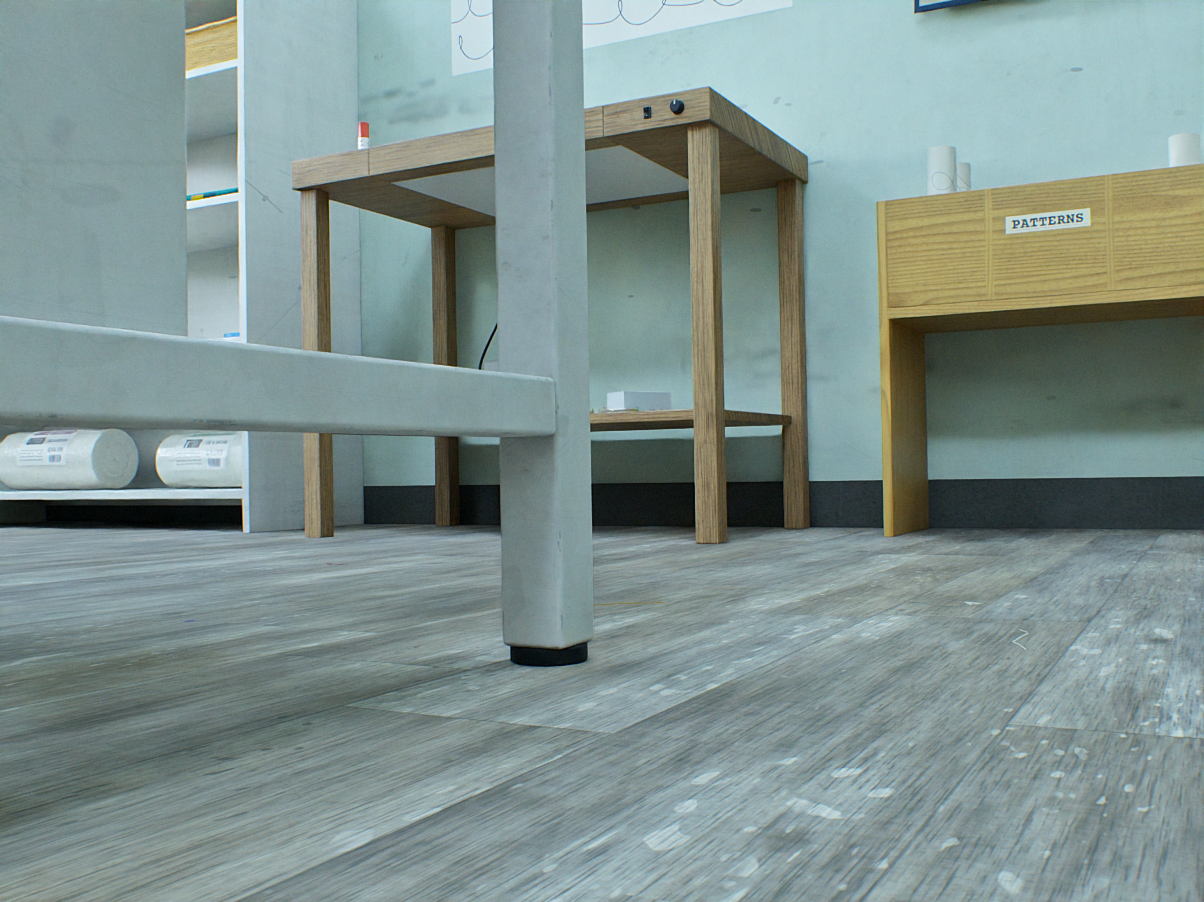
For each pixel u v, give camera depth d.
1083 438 2.296
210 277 3.373
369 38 3.121
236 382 0.553
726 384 2.646
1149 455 2.240
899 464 2.222
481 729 0.627
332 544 2.260
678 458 2.701
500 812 0.474
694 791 0.500
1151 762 0.529
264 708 0.692
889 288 2.174
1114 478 2.267
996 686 0.717
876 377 2.488
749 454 2.620
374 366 0.644
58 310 0.490
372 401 0.642
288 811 0.480
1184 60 2.211
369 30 3.122
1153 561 1.549
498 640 0.953
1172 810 0.456
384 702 0.705
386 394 0.652
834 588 1.300
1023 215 2.063
